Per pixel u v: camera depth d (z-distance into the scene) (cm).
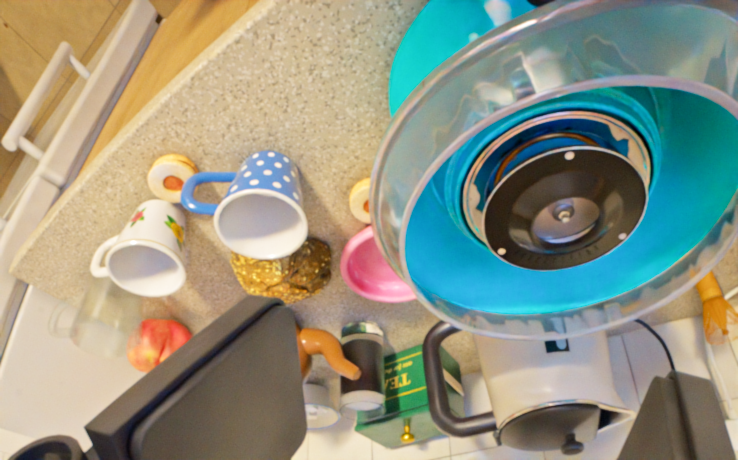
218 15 47.6
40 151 58.6
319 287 52.5
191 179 36.5
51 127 75.4
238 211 39.8
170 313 60.5
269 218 41.5
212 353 6.1
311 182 41.2
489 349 46.9
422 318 62.8
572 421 41.9
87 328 60.8
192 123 34.0
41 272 50.0
